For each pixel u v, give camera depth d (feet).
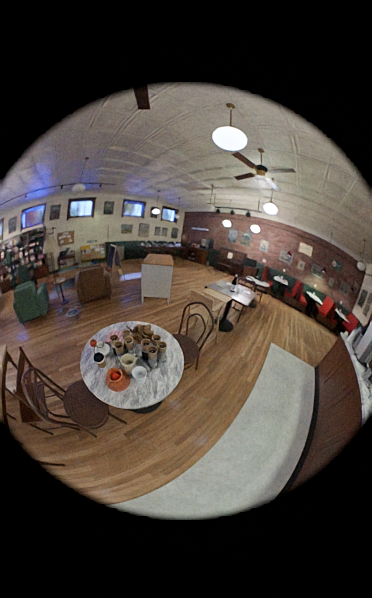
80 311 6.763
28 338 3.270
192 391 3.989
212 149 4.071
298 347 6.317
